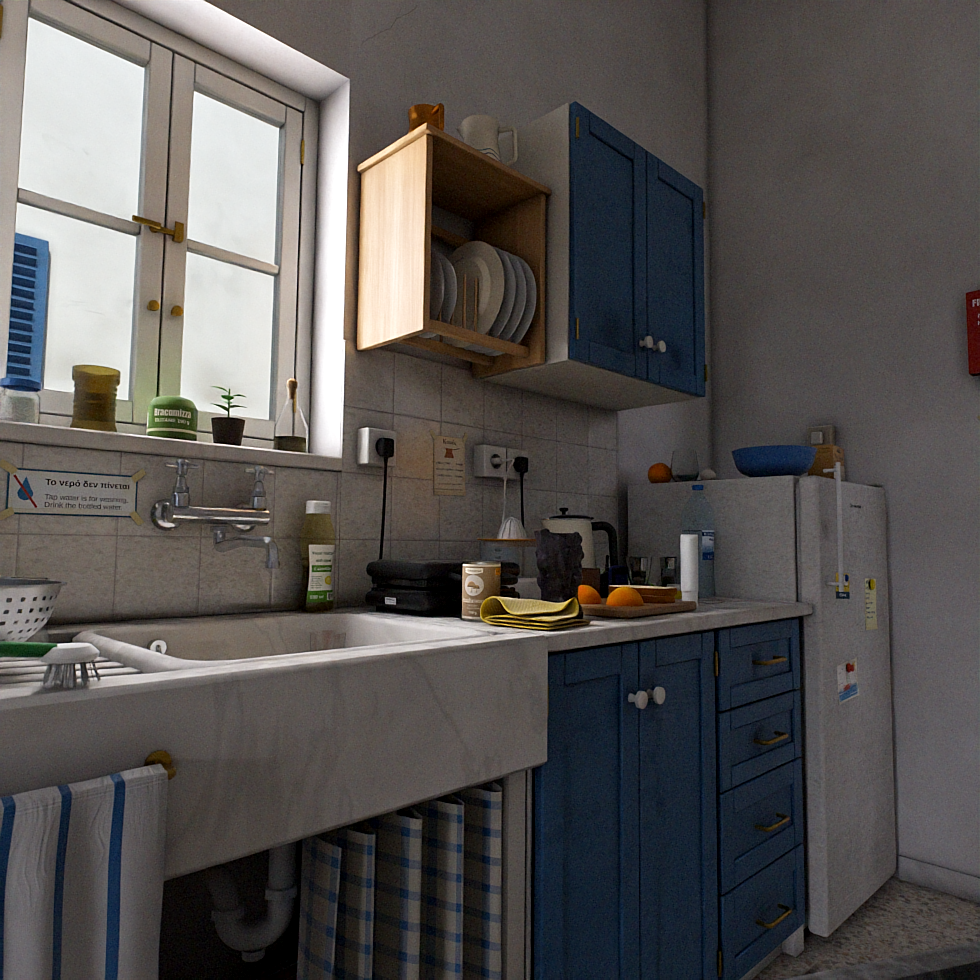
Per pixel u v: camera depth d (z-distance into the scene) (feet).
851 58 8.326
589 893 4.075
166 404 4.541
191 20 4.968
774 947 5.554
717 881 5.088
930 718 7.364
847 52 8.362
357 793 2.911
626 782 4.328
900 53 7.955
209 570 4.606
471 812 3.607
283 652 4.505
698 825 4.916
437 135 5.042
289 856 3.674
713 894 4.968
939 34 7.692
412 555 5.755
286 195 5.644
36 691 2.222
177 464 4.290
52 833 1.989
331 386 5.494
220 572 4.655
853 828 6.525
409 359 5.825
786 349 8.656
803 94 8.700
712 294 9.394
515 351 5.706
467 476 6.212
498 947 3.495
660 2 8.880
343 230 5.509
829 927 6.057
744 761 5.393
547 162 5.949
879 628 7.243
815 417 8.365
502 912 3.681
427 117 5.455
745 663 5.486
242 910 3.580
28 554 3.916
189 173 5.114
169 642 4.027
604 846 4.189
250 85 5.462
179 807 2.423
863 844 6.676
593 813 4.133
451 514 6.064
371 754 2.966
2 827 1.931
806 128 8.649
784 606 5.872
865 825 6.733
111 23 4.791
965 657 7.183
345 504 5.339
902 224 7.834
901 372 7.752
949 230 7.512
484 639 3.573
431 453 5.941
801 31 8.766
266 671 2.678
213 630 4.203
